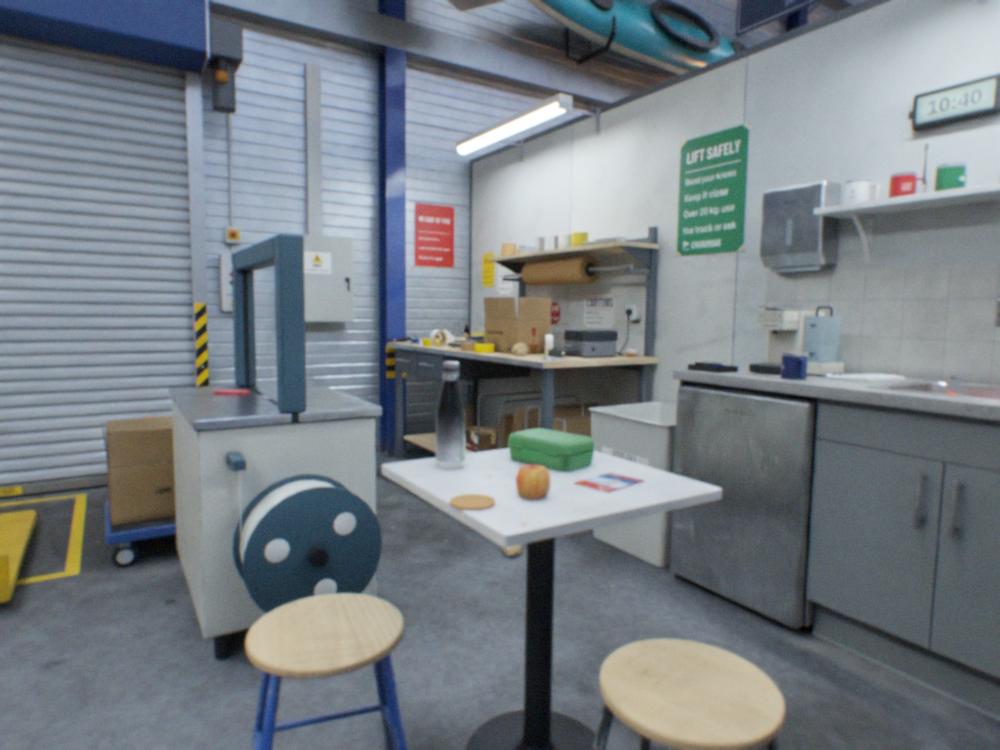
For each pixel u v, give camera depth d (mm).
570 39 5635
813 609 2238
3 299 3595
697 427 2519
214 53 3803
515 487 1428
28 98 3579
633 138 3598
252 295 2702
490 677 1952
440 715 1765
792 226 2651
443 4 4952
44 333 3711
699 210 3218
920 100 2306
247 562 1781
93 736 1659
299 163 4473
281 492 1929
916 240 2369
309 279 4434
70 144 3700
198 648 2094
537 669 1545
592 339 3355
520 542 1141
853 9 2531
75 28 3417
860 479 2017
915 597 1892
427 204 5020
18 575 2640
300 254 2003
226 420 1927
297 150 4458
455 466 1587
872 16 2471
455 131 5119
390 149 4656
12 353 3641
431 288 5115
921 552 1873
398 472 1546
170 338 4071
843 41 2570
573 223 4085
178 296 4075
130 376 3975
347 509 1928
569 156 4093
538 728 1559
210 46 3787
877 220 2485
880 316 2479
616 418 2978
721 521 2437
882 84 2450
